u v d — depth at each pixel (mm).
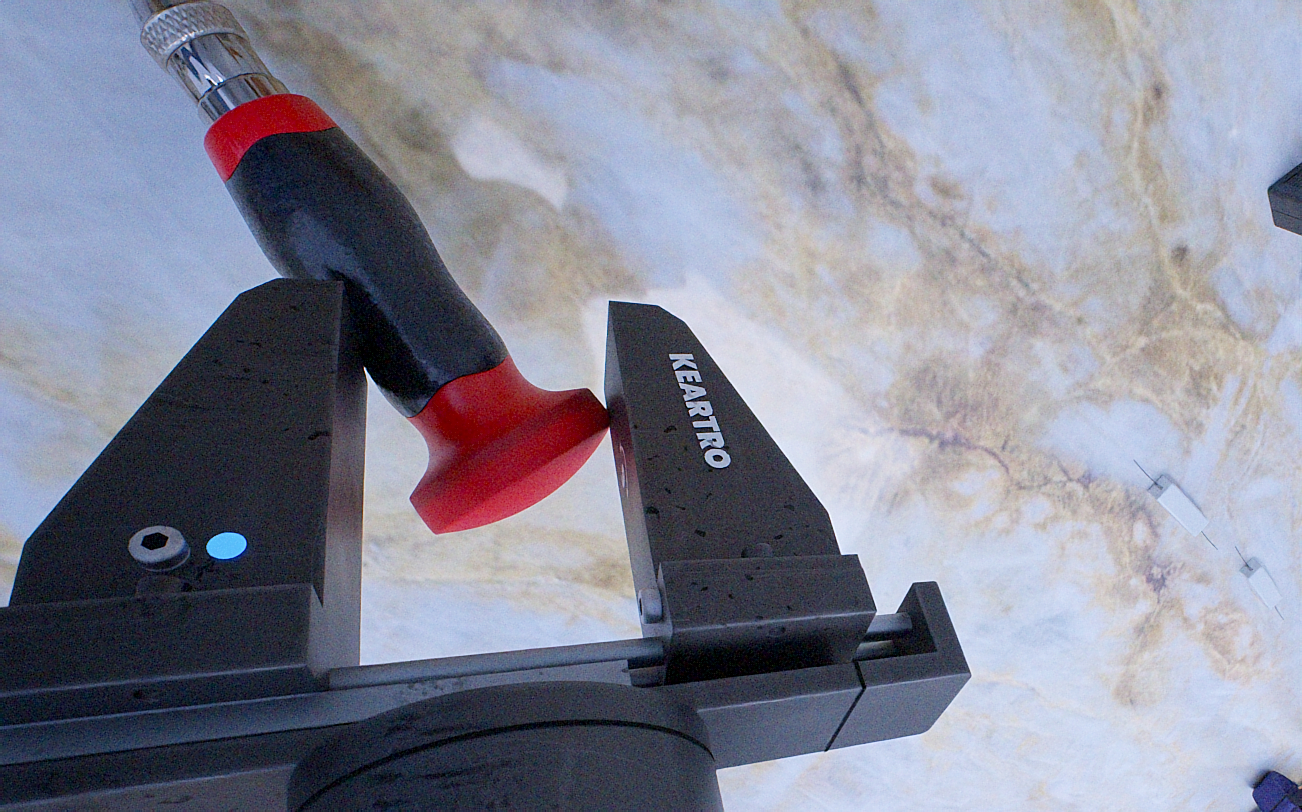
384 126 181
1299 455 409
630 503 152
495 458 151
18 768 84
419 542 242
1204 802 603
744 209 229
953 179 250
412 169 189
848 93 222
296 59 168
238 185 135
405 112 182
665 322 164
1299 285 341
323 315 133
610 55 193
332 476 120
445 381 153
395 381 151
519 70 187
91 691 87
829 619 134
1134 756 514
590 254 218
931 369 288
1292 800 580
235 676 94
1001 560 359
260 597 99
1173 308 319
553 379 233
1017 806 486
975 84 236
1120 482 363
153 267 177
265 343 126
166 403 114
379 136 182
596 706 102
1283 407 382
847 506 306
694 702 122
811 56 213
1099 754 493
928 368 287
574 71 192
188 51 130
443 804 88
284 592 101
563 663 123
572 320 226
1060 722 454
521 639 277
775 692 128
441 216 197
